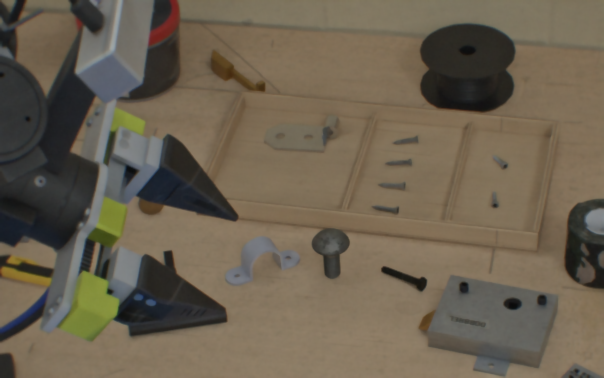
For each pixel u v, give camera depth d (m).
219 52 1.619
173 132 1.525
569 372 1.240
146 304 0.903
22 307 1.355
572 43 1.605
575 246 1.330
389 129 1.509
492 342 1.280
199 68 1.600
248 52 1.618
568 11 1.581
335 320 1.330
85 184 0.899
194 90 1.573
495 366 1.283
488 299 1.317
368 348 1.305
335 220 1.404
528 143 1.486
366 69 1.589
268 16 1.645
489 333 1.288
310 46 1.622
